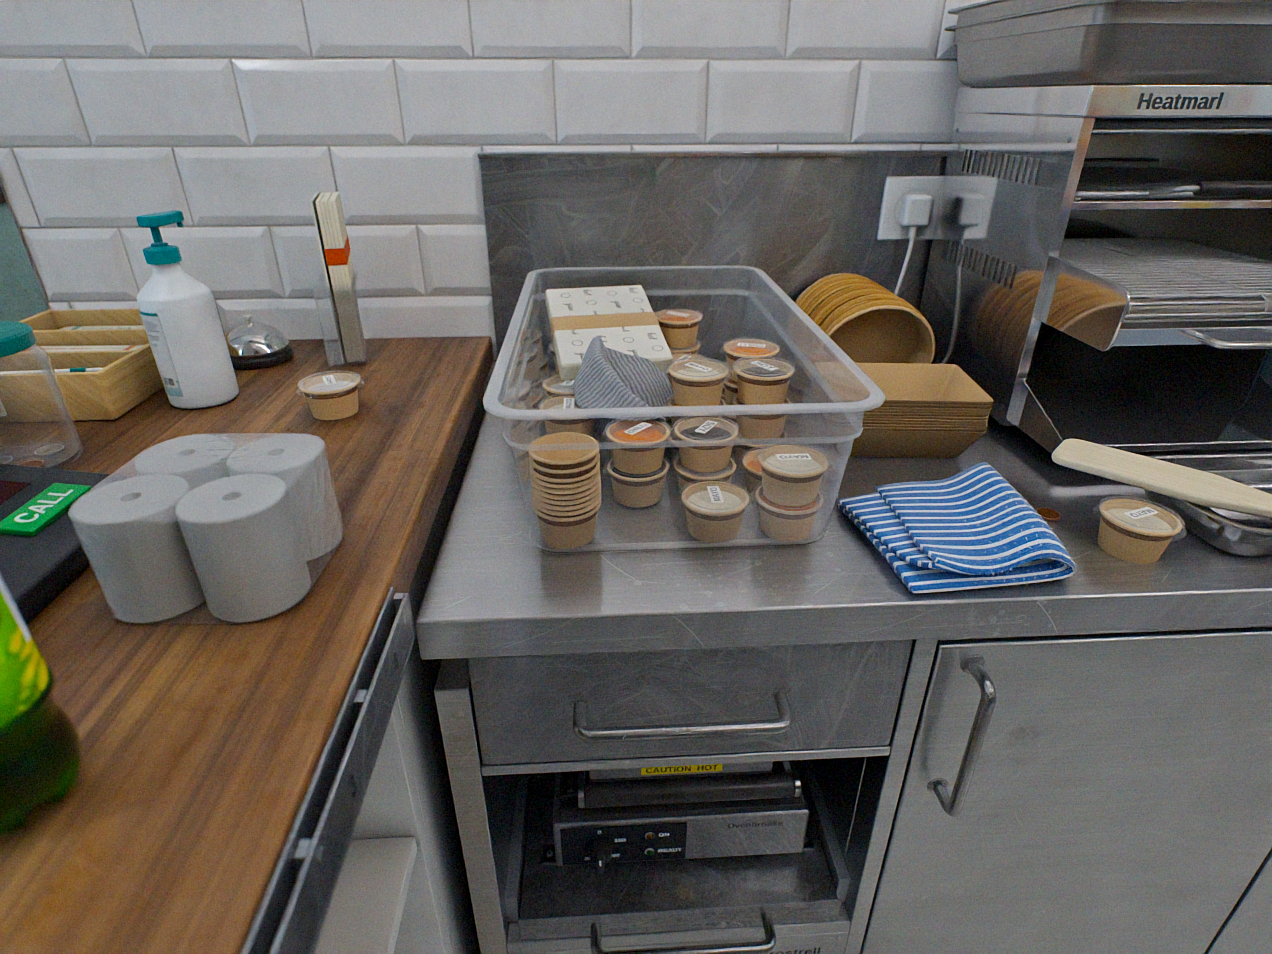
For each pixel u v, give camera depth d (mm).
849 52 924
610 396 715
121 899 314
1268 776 737
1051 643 633
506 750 653
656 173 962
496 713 631
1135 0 620
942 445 791
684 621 573
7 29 858
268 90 903
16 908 311
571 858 814
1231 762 723
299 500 520
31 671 328
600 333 848
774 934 774
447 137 941
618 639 578
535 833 876
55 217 956
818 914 802
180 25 866
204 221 971
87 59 880
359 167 950
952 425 771
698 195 978
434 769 722
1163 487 650
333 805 372
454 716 630
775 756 678
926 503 674
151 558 460
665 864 841
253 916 311
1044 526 611
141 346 901
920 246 1028
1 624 312
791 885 818
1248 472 736
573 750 659
